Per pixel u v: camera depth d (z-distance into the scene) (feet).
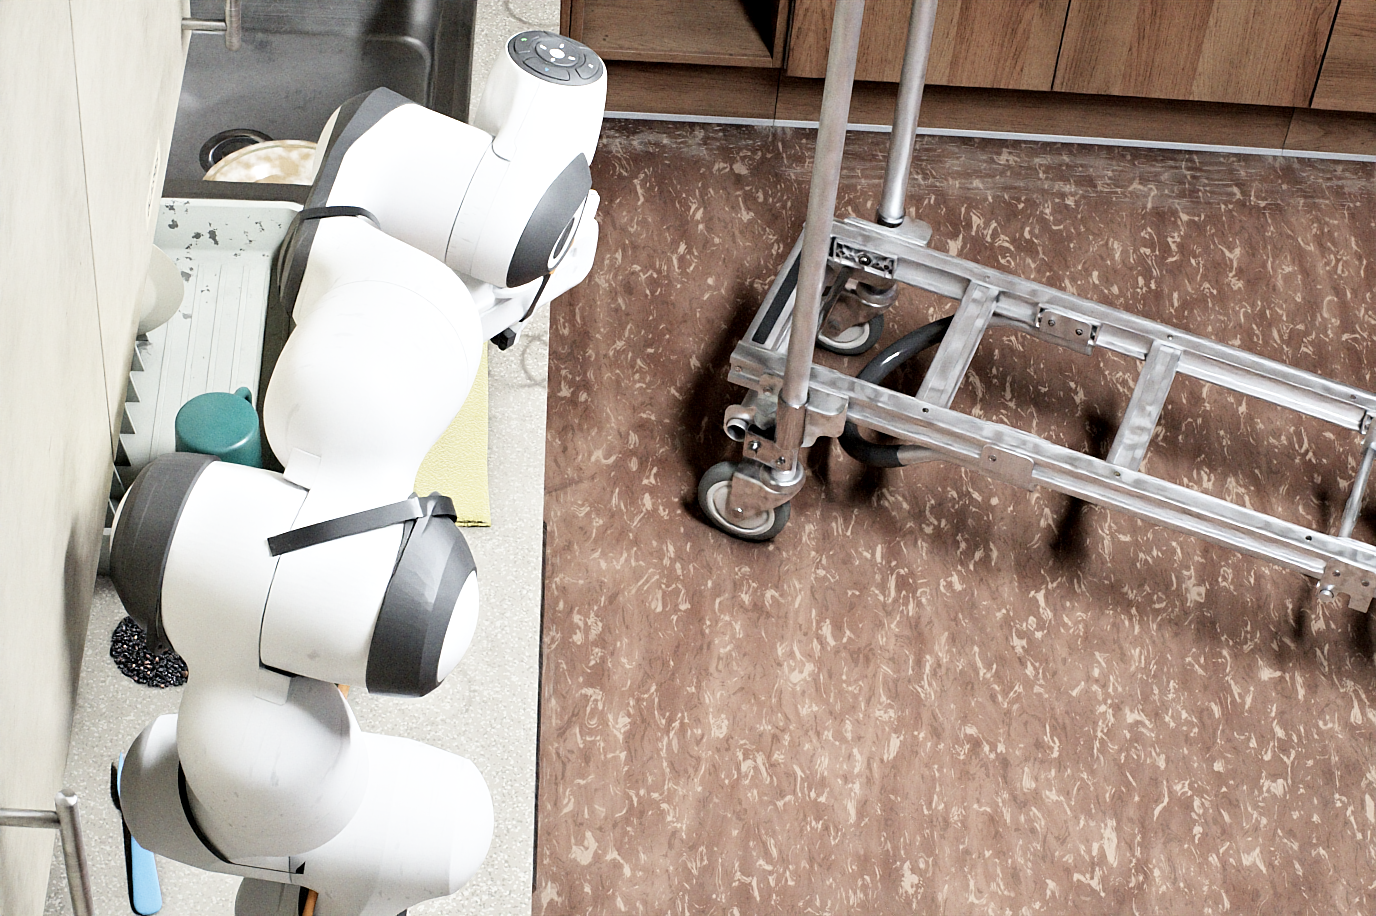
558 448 12.719
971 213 13.986
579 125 6.418
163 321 8.664
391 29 10.772
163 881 7.485
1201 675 12.092
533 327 8.998
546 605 12.099
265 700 5.423
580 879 11.162
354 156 6.198
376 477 5.387
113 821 7.603
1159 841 11.481
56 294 5.171
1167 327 12.224
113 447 6.032
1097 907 11.239
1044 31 13.620
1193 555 12.557
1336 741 11.895
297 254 5.829
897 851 11.362
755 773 11.577
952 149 14.304
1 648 4.743
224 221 8.983
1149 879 11.348
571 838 11.293
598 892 11.126
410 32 10.767
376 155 6.255
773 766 11.608
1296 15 13.541
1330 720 11.970
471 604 5.379
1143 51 13.710
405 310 5.528
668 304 13.393
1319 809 11.644
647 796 11.460
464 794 6.239
